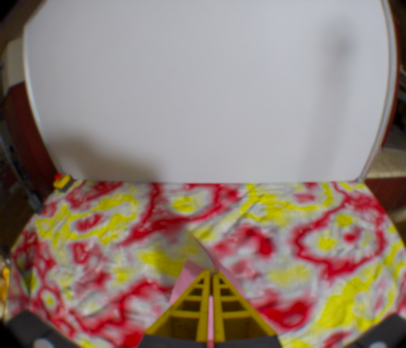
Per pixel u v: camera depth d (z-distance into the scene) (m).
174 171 0.466
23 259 0.178
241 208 0.383
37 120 0.357
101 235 0.321
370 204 0.307
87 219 0.364
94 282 0.213
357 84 0.234
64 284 0.183
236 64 0.275
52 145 0.451
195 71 0.293
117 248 0.294
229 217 0.363
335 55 0.211
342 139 0.336
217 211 0.382
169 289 0.224
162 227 0.349
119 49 0.256
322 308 0.148
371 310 0.087
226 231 0.330
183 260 0.276
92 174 0.521
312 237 0.281
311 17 0.170
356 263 0.192
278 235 0.304
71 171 0.531
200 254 0.287
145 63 0.283
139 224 0.357
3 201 1.571
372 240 0.216
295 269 0.231
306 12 0.165
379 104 0.238
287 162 0.407
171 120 0.368
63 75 0.277
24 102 0.733
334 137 0.338
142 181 0.507
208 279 0.073
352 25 0.138
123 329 0.143
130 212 0.392
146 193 0.457
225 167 0.439
